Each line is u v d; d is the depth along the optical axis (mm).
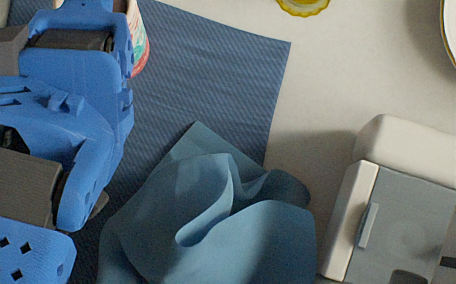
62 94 432
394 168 551
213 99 621
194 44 623
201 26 624
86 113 433
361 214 545
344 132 620
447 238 429
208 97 621
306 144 620
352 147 619
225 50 623
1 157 391
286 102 622
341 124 621
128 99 452
